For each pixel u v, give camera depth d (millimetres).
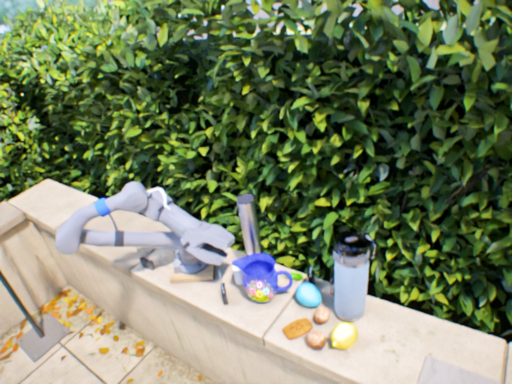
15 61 1979
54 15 1738
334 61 1001
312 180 1221
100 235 1010
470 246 1004
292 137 1060
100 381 1466
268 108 1128
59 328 1739
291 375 1008
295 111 1070
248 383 1218
